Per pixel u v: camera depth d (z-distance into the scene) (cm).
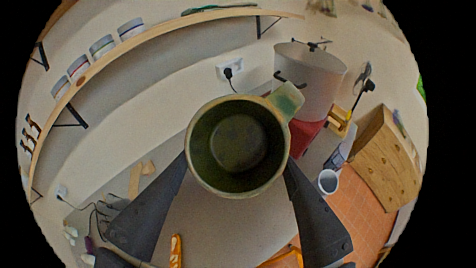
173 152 54.1
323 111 28.3
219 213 36.2
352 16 36.5
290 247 68.5
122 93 34.6
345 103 110.4
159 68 38.2
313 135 29.7
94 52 14.2
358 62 66.8
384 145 48.1
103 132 36.3
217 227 33.2
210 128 15.3
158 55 35.0
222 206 37.6
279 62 27.6
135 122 44.3
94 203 38.2
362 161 80.1
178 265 23.1
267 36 54.3
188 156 10.1
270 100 9.3
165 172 8.6
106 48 15.9
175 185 8.5
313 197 5.9
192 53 41.7
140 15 22.0
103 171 43.8
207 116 11.4
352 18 38.5
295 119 33.4
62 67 12.2
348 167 104.3
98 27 15.3
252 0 35.6
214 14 20.2
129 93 36.4
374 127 65.0
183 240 30.8
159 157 53.5
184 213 37.2
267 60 66.2
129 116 41.2
